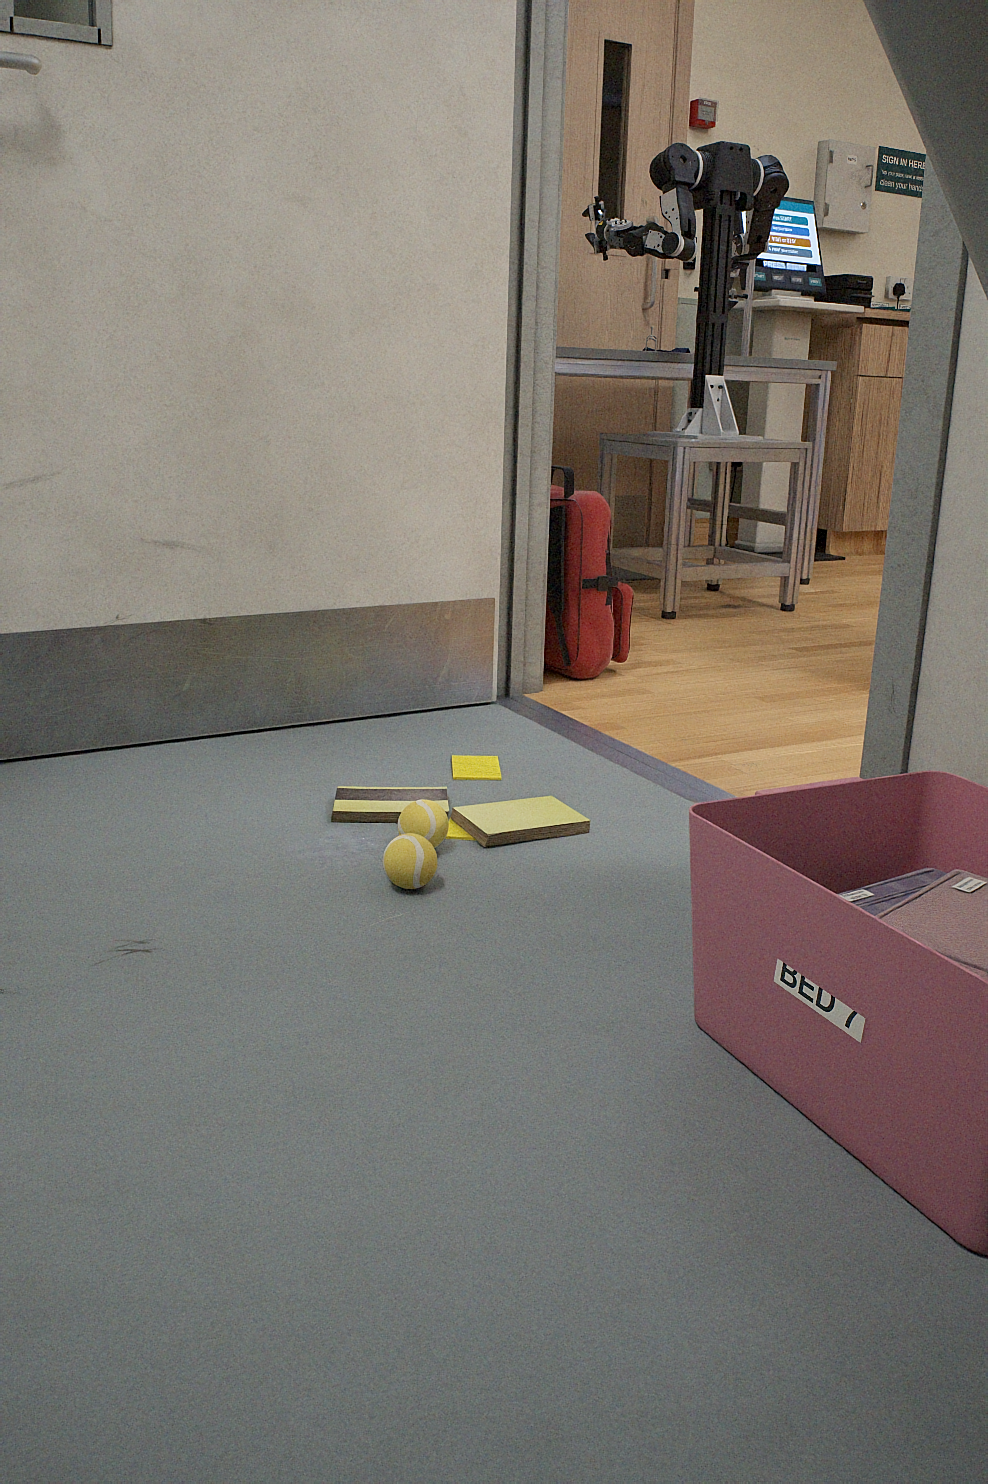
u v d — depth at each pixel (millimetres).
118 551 1884
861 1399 722
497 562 2235
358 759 1954
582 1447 685
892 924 976
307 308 1934
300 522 2023
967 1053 820
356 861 1538
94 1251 831
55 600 1854
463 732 2122
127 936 1311
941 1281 823
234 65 1780
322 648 2101
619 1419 705
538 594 2355
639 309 4352
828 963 949
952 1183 854
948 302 1264
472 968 1263
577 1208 894
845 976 931
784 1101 1037
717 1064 1093
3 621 1823
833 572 4196
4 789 1763
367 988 1215
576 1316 786
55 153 1691
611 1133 987
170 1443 678
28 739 1887
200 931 1329
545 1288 811
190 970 1240
